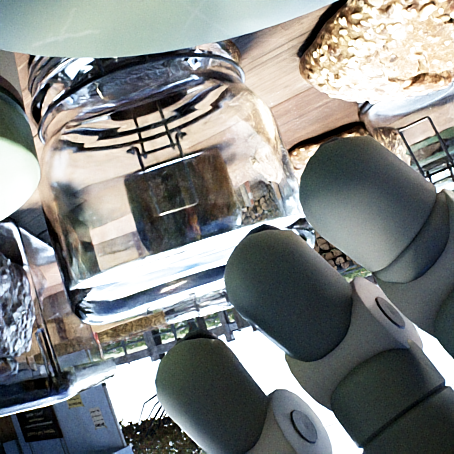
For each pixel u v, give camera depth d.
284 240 0.131
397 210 0.105
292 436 0.131
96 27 0.093
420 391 0.118
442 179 0.345
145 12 0.093
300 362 0.134
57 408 7.174
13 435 7.565
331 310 0.127
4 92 0.132
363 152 0.108
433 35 0.239
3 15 0.079
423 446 0.111
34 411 7.373
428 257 0.106
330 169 0.108
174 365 0.134
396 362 0.122
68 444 7.105
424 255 0.106
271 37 0.267
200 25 0.104
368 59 0.250
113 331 3.797
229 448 0.131
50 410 7.190
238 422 0.131
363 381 0.122
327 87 0.287
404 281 0.111
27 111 0.259
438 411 0.115
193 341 0.141
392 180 0.106
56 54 0.097
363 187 0.105
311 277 0.128
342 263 6.521
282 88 0.338
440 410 0.115
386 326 0.125
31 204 0.396
